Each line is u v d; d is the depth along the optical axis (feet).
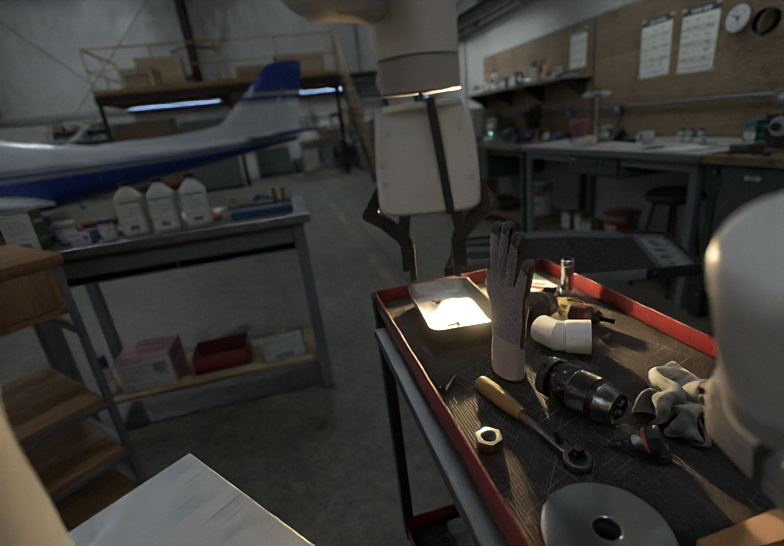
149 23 42.757
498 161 15.465
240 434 6.464
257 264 14.980
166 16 42.961
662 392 1.740
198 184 5.968
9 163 19.461
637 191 12.130
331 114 46.557
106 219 5.781
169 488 1.683
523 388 2.118
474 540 1.474
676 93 10.315
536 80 14.618
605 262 4.870
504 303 2.048
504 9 16.853
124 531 1.516
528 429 1.847
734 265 0.591
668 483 1.518
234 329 10.061
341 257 14.662
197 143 24.009
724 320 0.646
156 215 5.910
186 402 7.426
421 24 1.158
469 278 3.435
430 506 4.904
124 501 1.646
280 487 5.410
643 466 1.599
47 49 41.384
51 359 5.772
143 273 6.242
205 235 5.993
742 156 6.763
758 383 0.670
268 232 6.341
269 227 6.182
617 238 5.639
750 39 8.534
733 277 0.588
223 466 5.869
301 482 5.449
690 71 9.867
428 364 2.418
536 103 15.866
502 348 2.132
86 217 31.552
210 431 6.610
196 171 37.676
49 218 6.108
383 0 1.022
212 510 1.560
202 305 11.782
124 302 12.733
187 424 6.839
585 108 13.279
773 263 0.558
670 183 11.032
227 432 6.542
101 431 5.520
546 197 14.326
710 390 0.973
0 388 5.362
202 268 15.268
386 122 1.296
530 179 13.038
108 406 4.967
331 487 5.320
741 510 1.393
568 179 15.004
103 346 9.972
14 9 39.889
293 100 26.480
